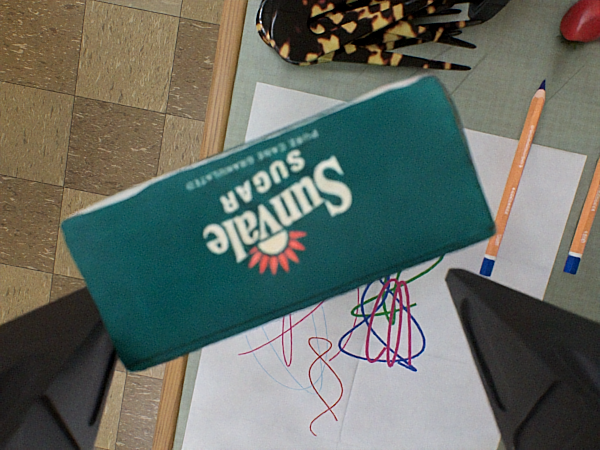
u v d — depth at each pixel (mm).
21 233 1060
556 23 247
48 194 1046
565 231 261
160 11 984
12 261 1070
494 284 115
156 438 287
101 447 1123
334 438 282
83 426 86
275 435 284
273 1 232
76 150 1030
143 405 1105
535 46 249
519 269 264
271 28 230
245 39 254
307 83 256
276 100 257
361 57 237
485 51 250
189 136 1017
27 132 1029
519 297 108
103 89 1010
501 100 253
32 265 1069
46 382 73
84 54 1002
